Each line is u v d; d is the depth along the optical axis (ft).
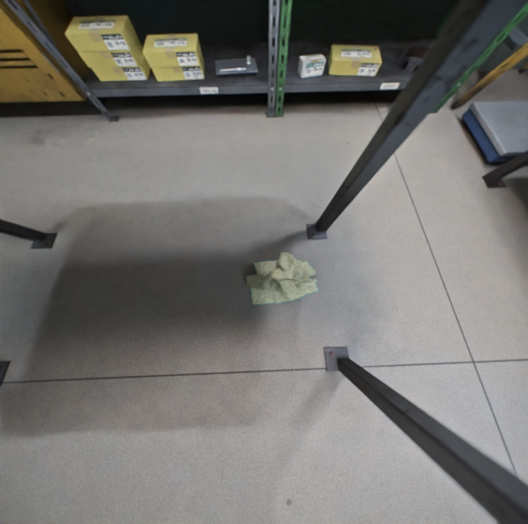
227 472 1.608
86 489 1.572
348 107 3.213
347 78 2.701
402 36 3.065
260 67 2.792
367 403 1.776
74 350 1.930
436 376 1.851
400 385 1.825
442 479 1.593
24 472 1.608
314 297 2.114
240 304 2.088
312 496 1.557
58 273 2.210
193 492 1.565
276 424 1.721
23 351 1.927
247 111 3.178
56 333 1.986
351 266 2.239
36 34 2.079
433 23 2.932
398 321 2.027
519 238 2.365
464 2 0.600
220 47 2.975
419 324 2.016
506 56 3.380
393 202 2.550
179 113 3.161
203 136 2.977
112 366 1.881
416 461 1.633
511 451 1.656
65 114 3.114
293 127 3.046
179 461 1.633
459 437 0.795
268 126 3.054
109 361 1.896
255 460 1.635
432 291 2.137
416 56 2.877
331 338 1.969
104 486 1.578
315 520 1.509
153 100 3.275
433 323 2.020
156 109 3.195
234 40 3.036
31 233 2.213
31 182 2.666
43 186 2.642
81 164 2.779
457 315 2.048
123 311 2.062
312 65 2.589
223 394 1.800
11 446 1.667
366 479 1.593
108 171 2.734
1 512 1.525
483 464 0.667
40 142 2.932
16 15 2.042
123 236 2.375
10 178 2.690
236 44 3.004
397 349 1.934
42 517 1.515
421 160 2.806
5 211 2.501
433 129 3.030
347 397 1.792
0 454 1.649
